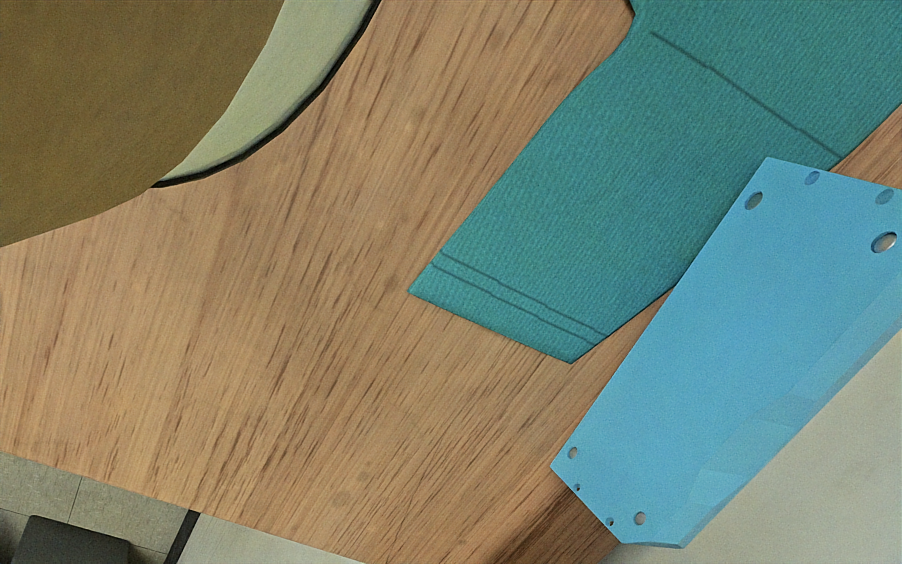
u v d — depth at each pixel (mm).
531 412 277
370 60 184
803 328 192
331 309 235
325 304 234
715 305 219
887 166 220
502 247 223
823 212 189
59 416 255
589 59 189
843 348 186
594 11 182
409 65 186
